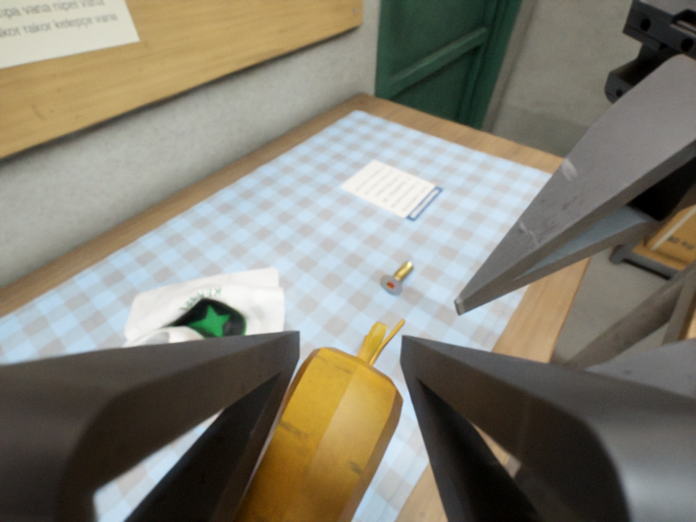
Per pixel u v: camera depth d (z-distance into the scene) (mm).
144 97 440
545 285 425
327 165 608
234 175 591
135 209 522
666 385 60
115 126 446
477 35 1393
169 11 416
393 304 406
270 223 505
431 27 1152
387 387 84
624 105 78
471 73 1610
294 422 79
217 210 526
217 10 459
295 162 615
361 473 76
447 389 65
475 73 1598
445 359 67
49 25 340
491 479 63
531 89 1764
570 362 727
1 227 403
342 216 515
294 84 653
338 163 612
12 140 360
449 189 558
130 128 461
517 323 388
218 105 548
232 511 63
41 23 335
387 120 724
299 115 704
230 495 61
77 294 420
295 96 669
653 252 1454
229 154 612
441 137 674
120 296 417
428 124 711
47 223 438
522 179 575
